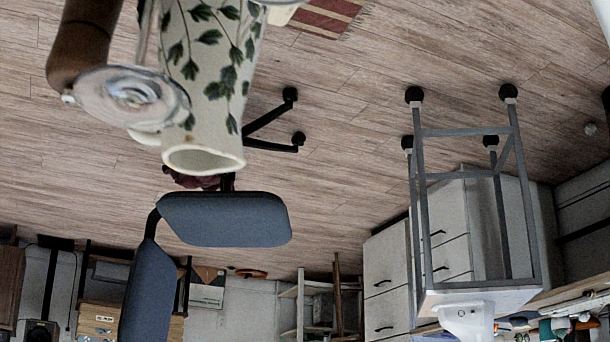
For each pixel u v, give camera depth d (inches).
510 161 98.56
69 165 103.68
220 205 69.64
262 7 17.44
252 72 17.06
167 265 76.36
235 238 80.50
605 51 67.71
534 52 69.21
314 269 167.16
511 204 101.07
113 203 121.29
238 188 112.07
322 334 168.00
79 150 97.79
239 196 69.38
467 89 77.93
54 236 145.23
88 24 15.90
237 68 16.12
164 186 111.94
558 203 107.08
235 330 169.37
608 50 67.45
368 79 76.55
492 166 86.20
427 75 75.20
